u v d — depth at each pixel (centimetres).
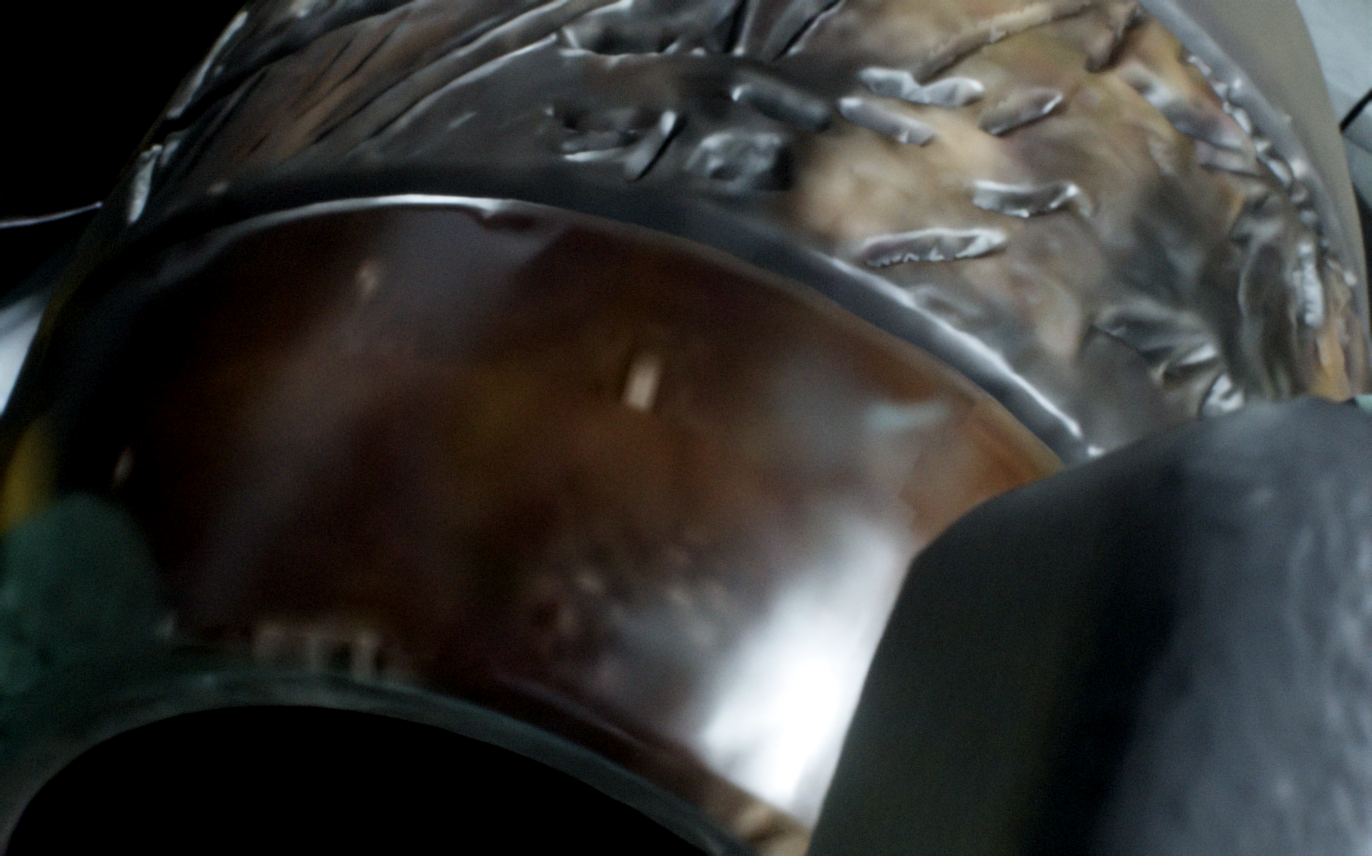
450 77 22.6
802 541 20.8
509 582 20.4
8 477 22.9
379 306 21.4
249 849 25.7
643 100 22.2
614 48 22.7
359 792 26.7
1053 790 5.3
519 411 20.9
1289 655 5.2
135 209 23.7
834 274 21.6
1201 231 23.4
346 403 21.1
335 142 22.5
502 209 21.7
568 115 22.2
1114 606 5.4
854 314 21.5
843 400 21.2
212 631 20.7
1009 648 5.9
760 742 20.4
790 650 20.5
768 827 20.3
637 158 21.9
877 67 22.6
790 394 21.1
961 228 22.1
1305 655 5.2
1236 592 5.2
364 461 20.9
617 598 20.4
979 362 21.7
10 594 22.1
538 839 27.3
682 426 20.9
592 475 20.7
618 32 22.7
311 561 20.7
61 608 21.6
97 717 21.3
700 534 20.6
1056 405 21.9
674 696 20.3
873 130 22.3
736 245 21.7
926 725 6.4
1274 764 5.2
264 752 26.1
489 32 22.8
